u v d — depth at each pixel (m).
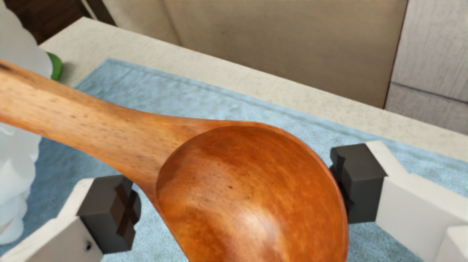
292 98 0.292
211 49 1.271
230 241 0.111
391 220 0.078
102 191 0.084
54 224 0.075
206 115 0.297
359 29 0.762
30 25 0.915
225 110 0.296
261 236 0.111
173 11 1.248
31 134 0.229
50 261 0.072
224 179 0.115
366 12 0.718
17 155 0.203
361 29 0.758
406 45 0.363
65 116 0.073
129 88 0.357
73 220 0.076
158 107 0.322
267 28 0.970
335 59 0.882
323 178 0.092
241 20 1.022
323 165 0.079
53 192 0.276
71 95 0.073
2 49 0.234
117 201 0.082
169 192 0.102
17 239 0.251
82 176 0.281
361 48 0.798
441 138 0.229
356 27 0.763
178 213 0.106
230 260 0.107
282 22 0.911
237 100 0.302
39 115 0.071
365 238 0.191
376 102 0.899
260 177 0.114
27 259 0.067
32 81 0.068
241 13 0.997
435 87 0.378
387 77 0.811
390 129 0.244
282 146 0.100
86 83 0.386
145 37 0.439
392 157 0.080
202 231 0.110
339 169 0.086
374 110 0.260
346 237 0.074
